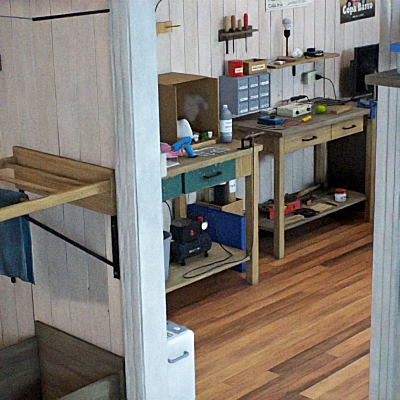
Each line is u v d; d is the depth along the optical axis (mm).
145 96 3089
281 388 4229
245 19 5804
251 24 5923
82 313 3505
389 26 2338
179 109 5519
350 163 6585
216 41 5726
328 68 6571
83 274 3447
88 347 3490
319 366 4423
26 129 3491
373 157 6305
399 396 2588
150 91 3101
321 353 4553
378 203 2477
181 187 4801
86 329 3510
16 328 3838
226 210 5709
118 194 3179
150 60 3076
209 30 5666
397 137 2385
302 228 6326
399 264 2487
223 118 5196
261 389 4224
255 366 4438
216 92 5297
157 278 3283
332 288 5321
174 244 5207
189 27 5543
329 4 6450
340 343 4649
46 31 3286
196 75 5352
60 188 3393
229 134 5225
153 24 3057
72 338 3548
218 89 5815
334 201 6277
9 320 3860
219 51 5761
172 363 3601
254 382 4289
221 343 4681
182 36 5517
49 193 3141
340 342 4660
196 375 4366
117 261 3286
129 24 2988
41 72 3355
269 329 4824
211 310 5069
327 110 6103
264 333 4780
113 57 3053
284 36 6171
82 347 3516
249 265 5370
